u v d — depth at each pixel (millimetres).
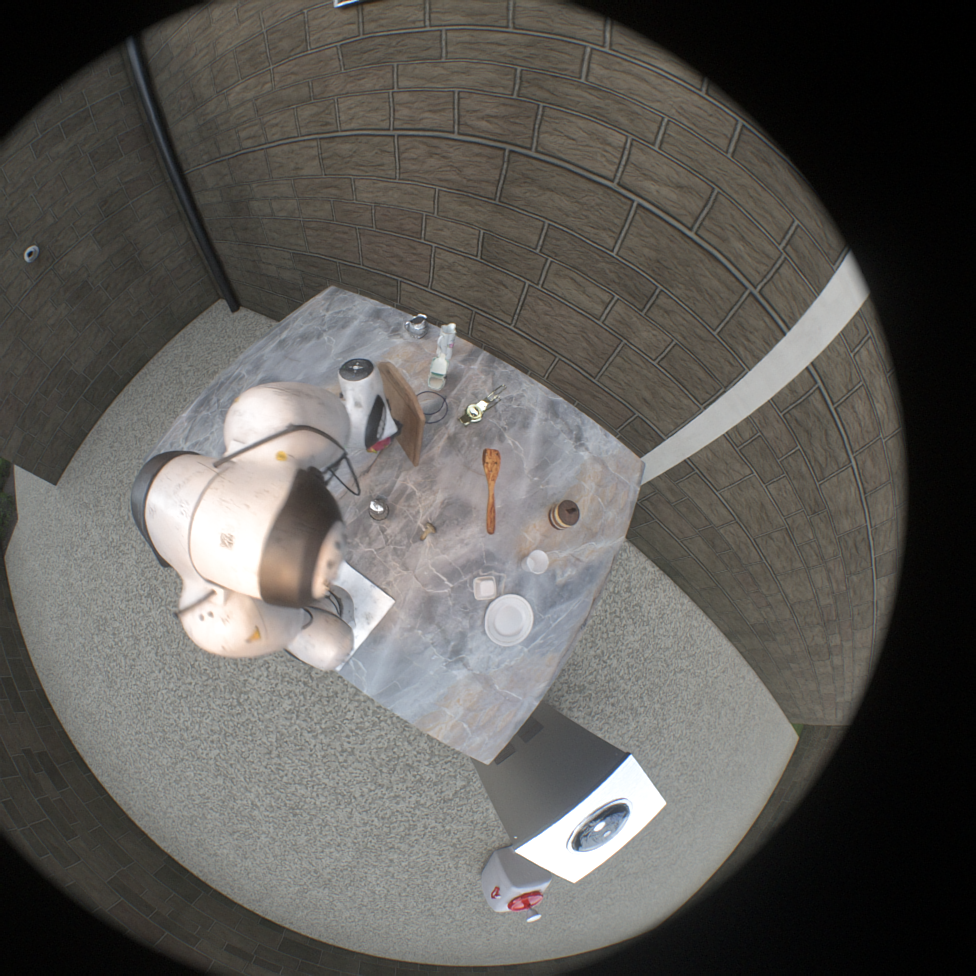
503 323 1197
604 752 569
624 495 912
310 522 205
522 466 963
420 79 311
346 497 944
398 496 940
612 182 380
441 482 952
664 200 304
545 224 675
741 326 381
